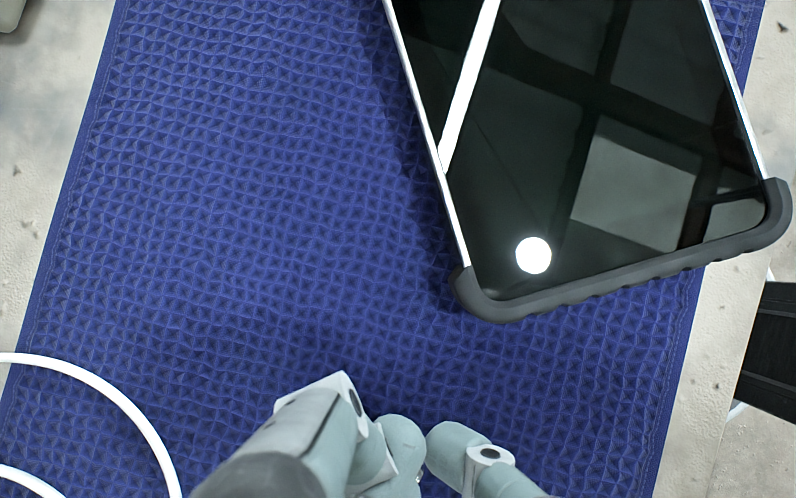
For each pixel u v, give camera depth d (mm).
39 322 205
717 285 199
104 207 207
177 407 201
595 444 195
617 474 194
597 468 194
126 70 211
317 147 206
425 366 199
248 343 202
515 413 196
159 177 207
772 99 203
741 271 199
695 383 197
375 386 199
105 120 210
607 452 194
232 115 208
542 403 196
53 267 207
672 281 197
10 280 210
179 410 201
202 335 203
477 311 162
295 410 64
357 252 202
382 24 208
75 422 202
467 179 168
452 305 200
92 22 215
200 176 207
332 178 205
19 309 209
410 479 105
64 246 207
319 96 207
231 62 209
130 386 202
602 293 162
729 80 167
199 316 203
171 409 201
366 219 203
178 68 210
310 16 209
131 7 212
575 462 194
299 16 210
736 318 198
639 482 193
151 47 211
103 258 206
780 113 202
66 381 203
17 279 209
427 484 196
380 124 205
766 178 165
